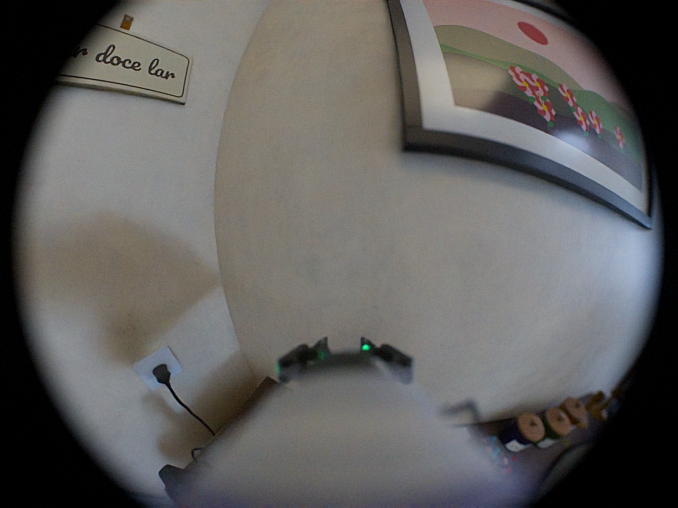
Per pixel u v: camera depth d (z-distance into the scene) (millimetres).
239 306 299
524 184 97
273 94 180
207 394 213
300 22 126
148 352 119
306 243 205
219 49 128
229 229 261
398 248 166
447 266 150
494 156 94
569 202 66
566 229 74
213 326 277
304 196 194
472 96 90
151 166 129
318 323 226
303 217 200
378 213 167
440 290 157
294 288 228
